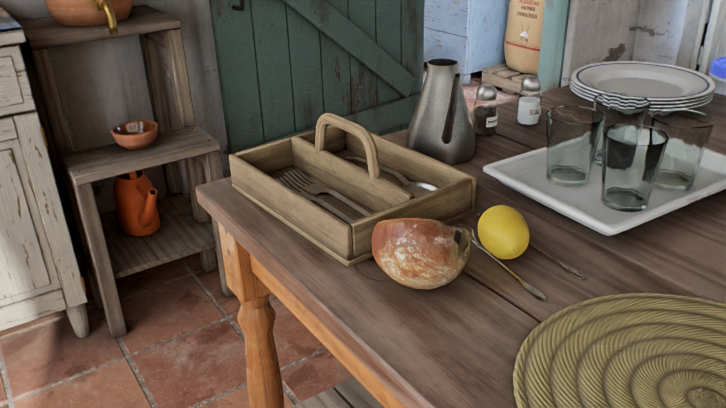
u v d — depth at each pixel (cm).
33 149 152.5
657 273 68.3
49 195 158.4
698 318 60.2
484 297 65.1
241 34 201.8
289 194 76.7
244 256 90.9
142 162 165.1
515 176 89.7
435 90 92.1
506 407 51.7
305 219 75.4
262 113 217.0
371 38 239.7
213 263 209.6
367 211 81.0
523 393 52.2
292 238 76.9
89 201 162.2
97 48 195.4
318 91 230.5
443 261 61.5
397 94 259.0
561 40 318.7
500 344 58.6
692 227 76.5
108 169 161.0
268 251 74.4
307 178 89.8
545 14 324.0
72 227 201.2
